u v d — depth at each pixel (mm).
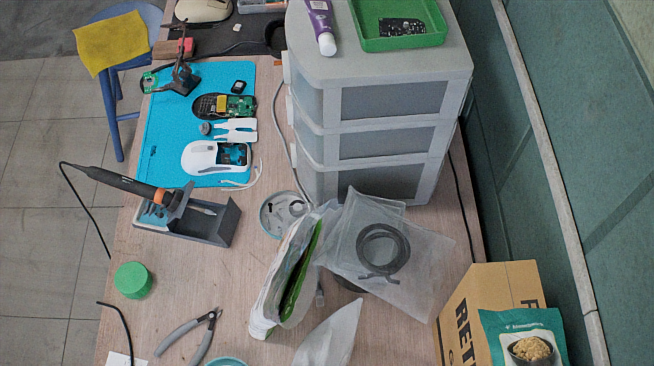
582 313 530
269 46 1051
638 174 428
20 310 1500
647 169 414
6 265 1580
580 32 521
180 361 716
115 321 745
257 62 1030
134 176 884
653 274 403
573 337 549
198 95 979
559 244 591
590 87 508
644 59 408
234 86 983
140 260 800
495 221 822
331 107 617
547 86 613
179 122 944
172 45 1030
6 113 1929
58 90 1991
